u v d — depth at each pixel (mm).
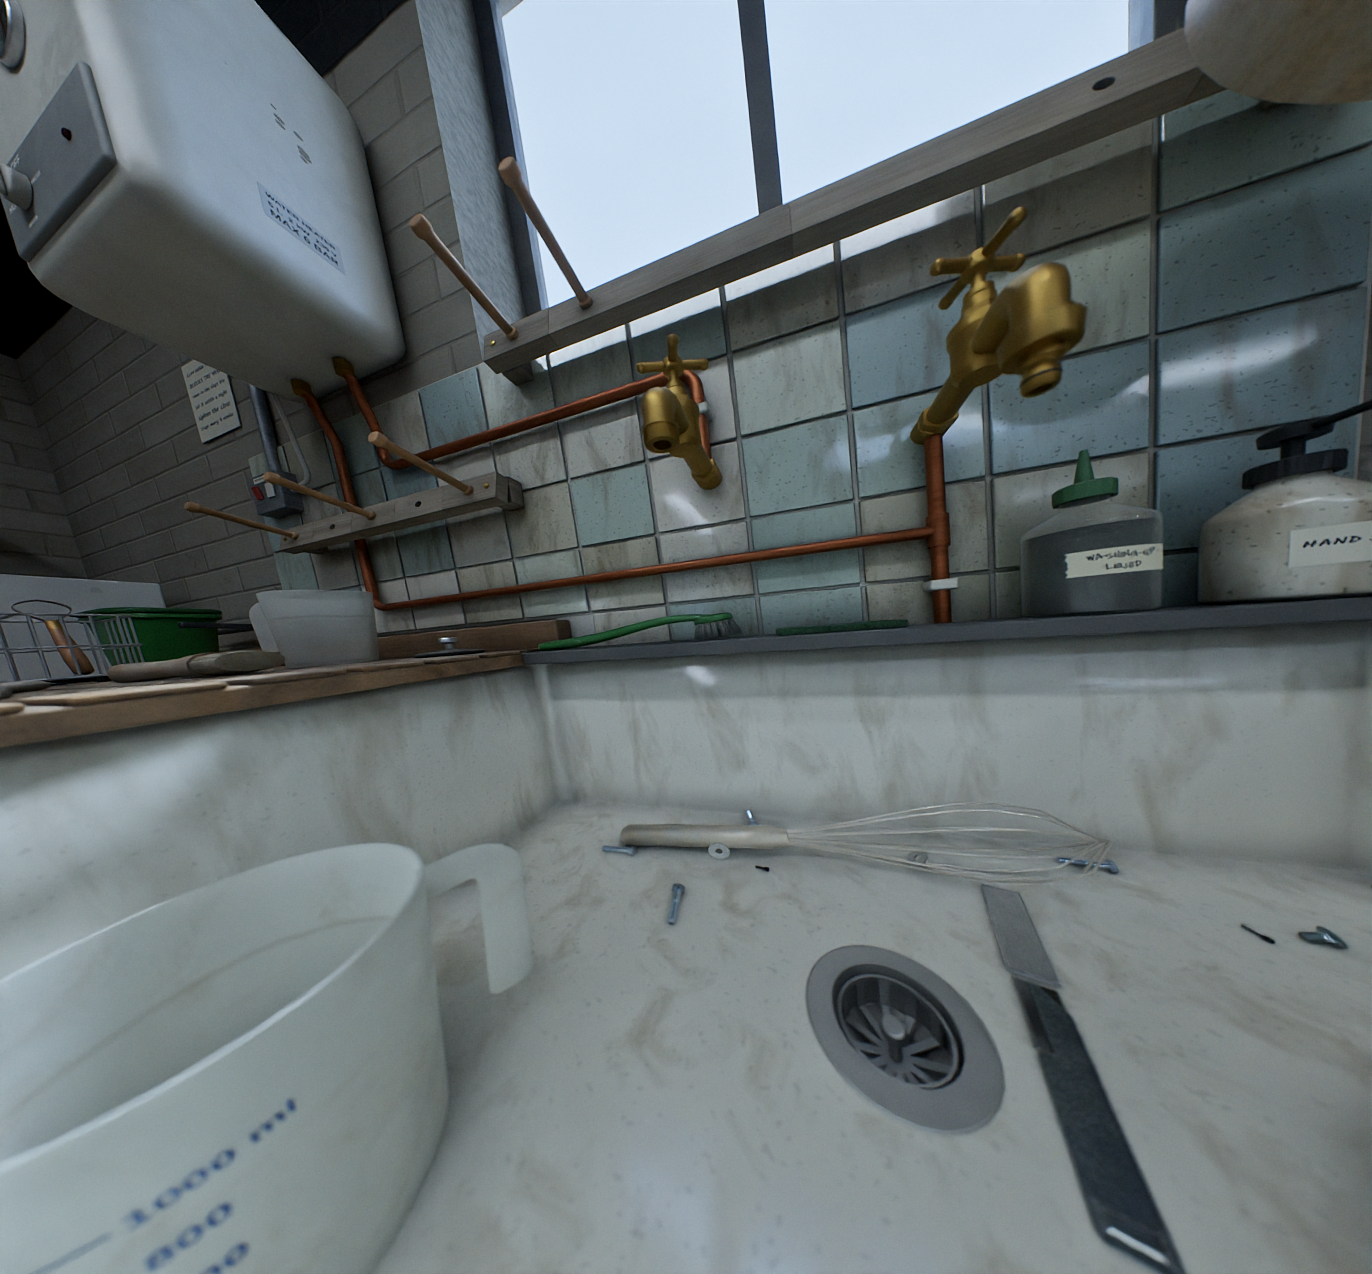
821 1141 145
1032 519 331
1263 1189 125
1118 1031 174
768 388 383
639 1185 137
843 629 312
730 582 427
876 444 360
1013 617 342
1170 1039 170
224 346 468
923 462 351
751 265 334
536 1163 145
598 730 444
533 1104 164
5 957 146
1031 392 198
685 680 398
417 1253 126
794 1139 146
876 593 381
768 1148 144
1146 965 204
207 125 341
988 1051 170
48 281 385
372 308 467
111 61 301
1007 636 270
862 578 387
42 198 342
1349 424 267
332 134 442
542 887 308
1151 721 281
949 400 284
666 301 363
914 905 259
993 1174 133
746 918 259
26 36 318
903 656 328
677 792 423
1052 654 294
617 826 397
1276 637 253
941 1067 184
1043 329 179
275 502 624
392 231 507
